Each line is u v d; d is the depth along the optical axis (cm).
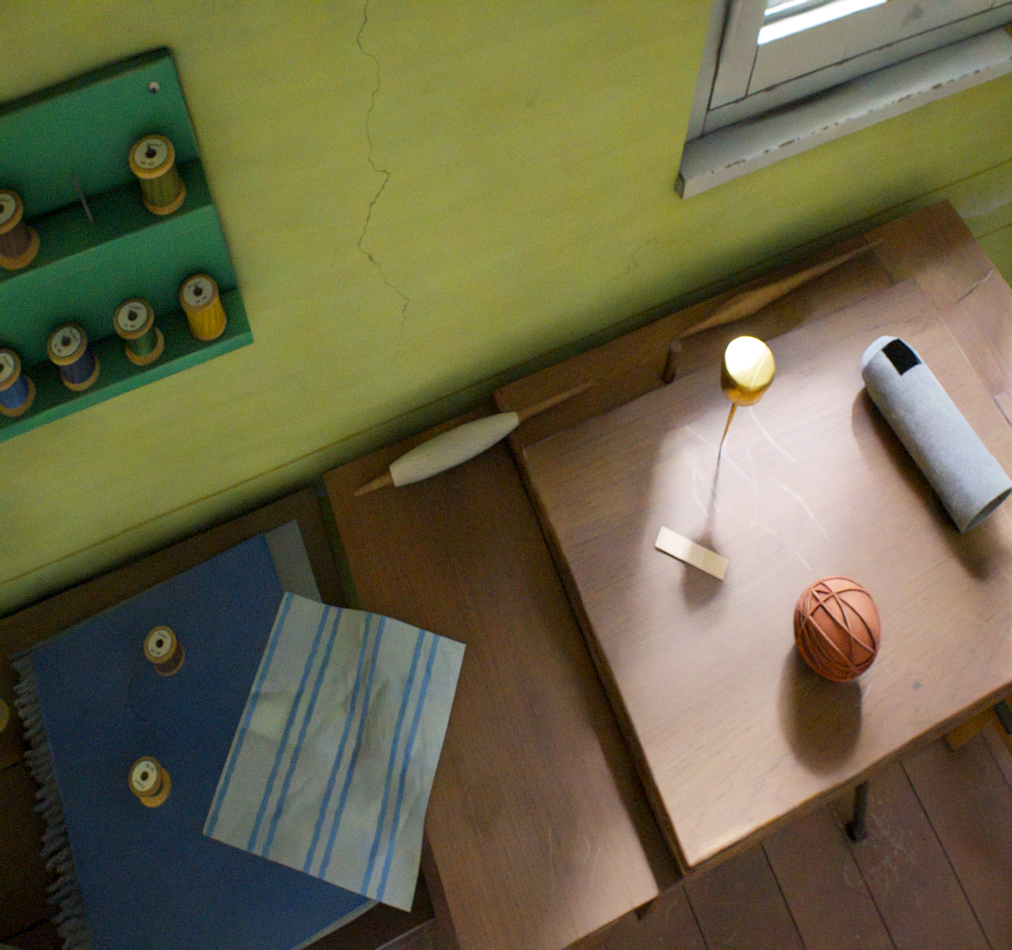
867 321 106.8
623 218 98.4
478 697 92.0
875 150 109.2
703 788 84.7
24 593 100.5
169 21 62.8
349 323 91.8
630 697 88.2
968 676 89.2
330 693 94.4
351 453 107.8
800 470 98.6
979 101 111.0
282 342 89.7
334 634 96.8
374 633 94.5
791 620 91.5
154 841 88.4
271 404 95.6
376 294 90.5
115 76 62.6
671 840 84.7
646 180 95.6
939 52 105.0
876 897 154.4
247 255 80.3
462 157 82.7
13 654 97.1
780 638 90.8
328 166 77.2
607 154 90.4
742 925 152.6
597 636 90.8
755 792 84.6
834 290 111.1
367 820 89.1
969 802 160.9
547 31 76.9
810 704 88.0
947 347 105.4
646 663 89.6
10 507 90.0
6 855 89.3
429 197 84.4
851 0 96.3
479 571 97.7
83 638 96.8
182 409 90.5
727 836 83.0
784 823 91.9
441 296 94.8
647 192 97.0
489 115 80.6
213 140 70.8
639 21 80.3
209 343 77.9
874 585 93.1
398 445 104.0
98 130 64.7
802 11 95.4
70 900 86.3
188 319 78.9
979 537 95.4
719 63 92.8
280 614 97.9
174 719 93.3
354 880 87.0
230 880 87.0
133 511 98.5
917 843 158.0
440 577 97.3
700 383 103.2
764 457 99.2
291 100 71.3
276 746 92.1
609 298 107.7
